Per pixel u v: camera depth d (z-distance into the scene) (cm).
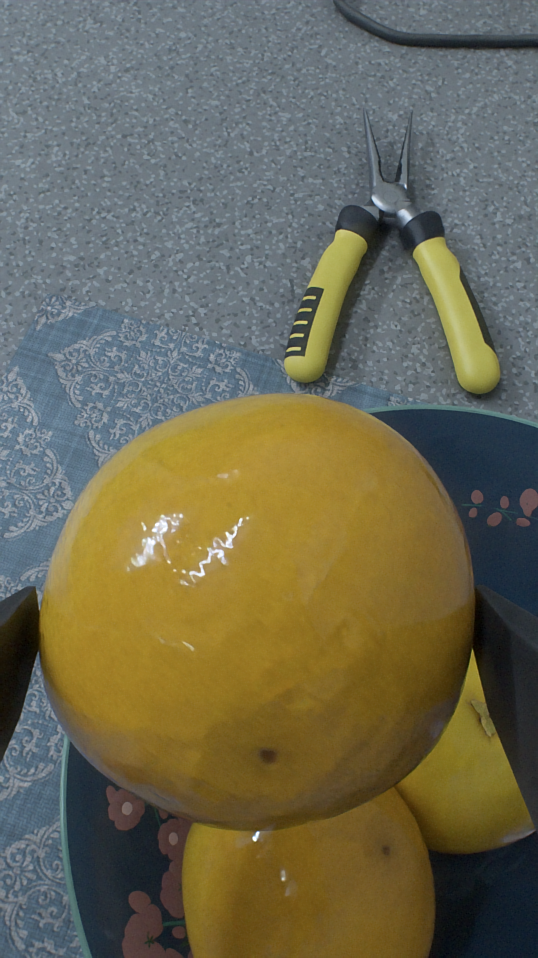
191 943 19.5
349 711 9.6
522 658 10.5
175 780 10.1
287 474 9.8
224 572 9.3
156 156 42.1
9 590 31.8
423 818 22.3
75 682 10.2
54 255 39.1
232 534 9.4
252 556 9.3
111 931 20.4
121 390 35.8
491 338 38.2
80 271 38.7
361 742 9.9
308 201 41.3
